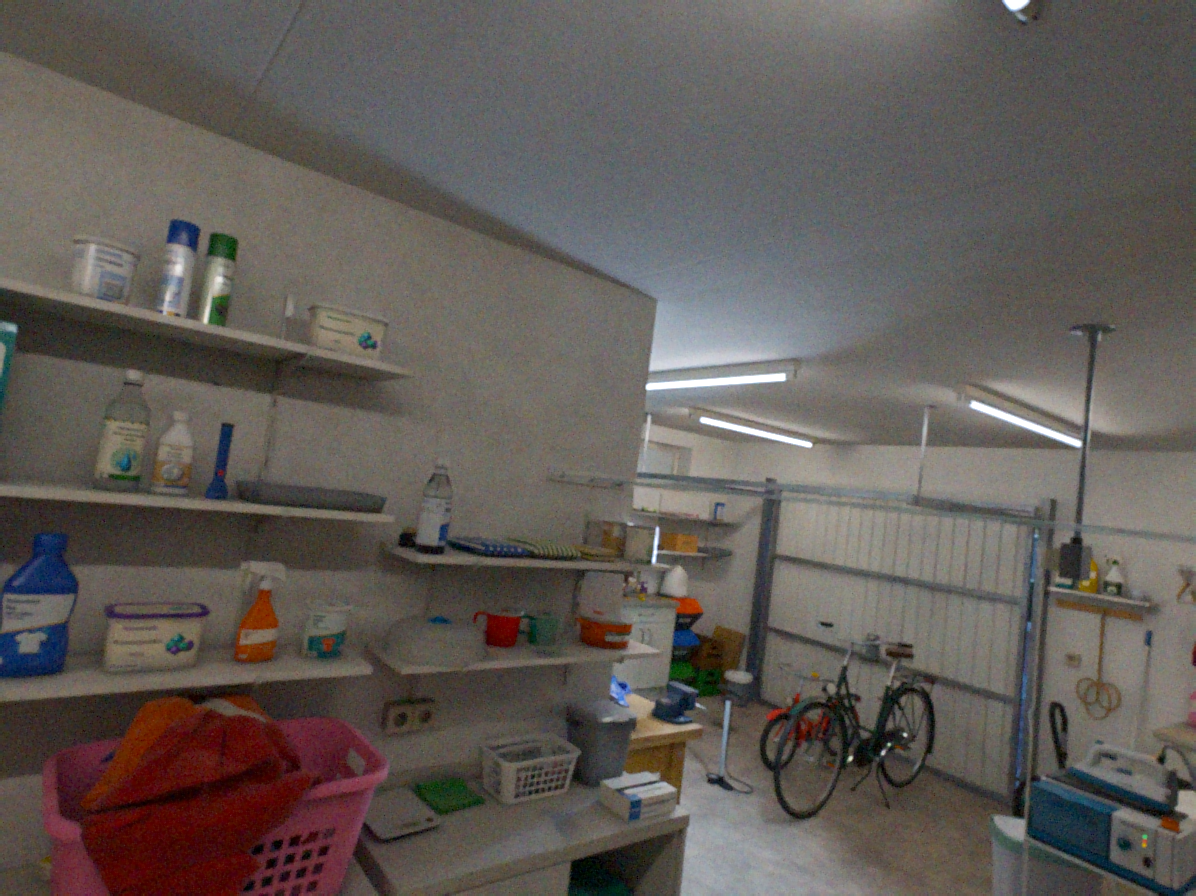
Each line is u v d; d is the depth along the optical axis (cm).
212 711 136.0
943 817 454.6
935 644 544.1
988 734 507.4
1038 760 483.2
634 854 214.0
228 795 124.1
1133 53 102.1
